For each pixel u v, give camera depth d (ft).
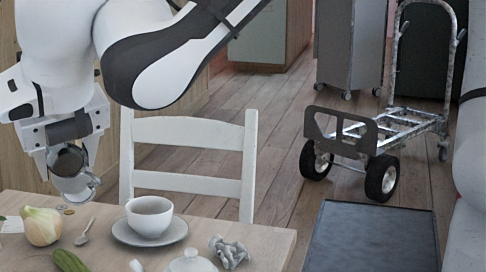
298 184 11.252
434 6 15.702
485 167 1.921
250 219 5.279
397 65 16.588
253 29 19.944
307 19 23.906
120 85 2.103
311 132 10.780
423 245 6.024
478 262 2.246
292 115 15.487
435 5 15.684
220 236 3.793
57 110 2.455
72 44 2.232
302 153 11.098
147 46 2.037
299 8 21.639
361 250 6.001
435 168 11.761
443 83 16.241
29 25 2.164
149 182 5.570
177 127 5.379
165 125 5.412
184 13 2.044
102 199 10.892
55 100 2.413
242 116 15.508
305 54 23.242
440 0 11.152
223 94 17.659
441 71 16.164
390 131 11.265
